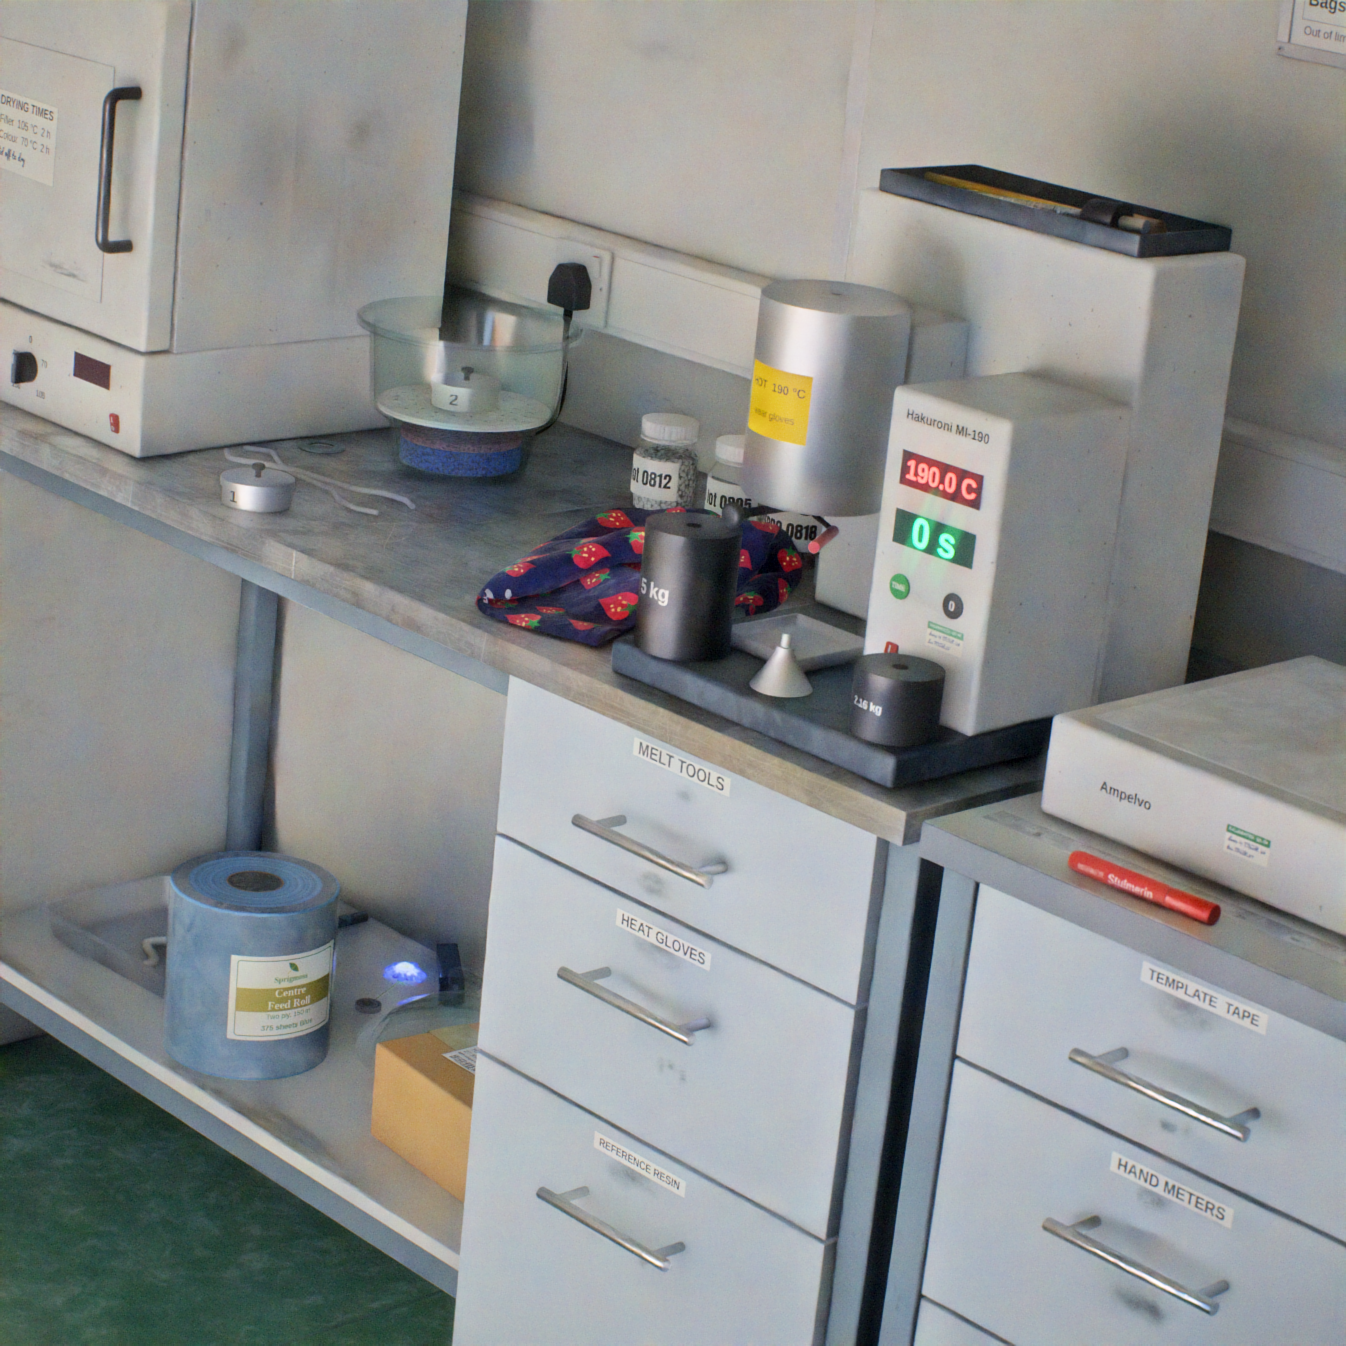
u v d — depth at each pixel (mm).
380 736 4108
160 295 3405
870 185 3385
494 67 3783
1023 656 2750
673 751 2858
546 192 3747
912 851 2674
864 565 3014
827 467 2805
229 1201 3807
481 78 3802
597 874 2953
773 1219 2846
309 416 3587
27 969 3875
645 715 2845
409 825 4090
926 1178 2712
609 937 2953
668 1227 2949
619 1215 2996
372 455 3551
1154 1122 2517
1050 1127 2597
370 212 3564
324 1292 3624
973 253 2867
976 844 2582
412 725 4058
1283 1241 2439
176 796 4238
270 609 4182
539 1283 3095
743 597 3087
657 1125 2941
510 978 3063
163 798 4224
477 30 3796
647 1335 2991
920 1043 2742
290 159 3470
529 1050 3058
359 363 3614
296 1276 3652
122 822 4189
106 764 4145
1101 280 2767
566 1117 3032
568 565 3068
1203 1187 2490
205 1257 3672
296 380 3561
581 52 3673
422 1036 3544
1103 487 2760
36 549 3978
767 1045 2822
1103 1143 2558
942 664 2742
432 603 3054
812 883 2755
